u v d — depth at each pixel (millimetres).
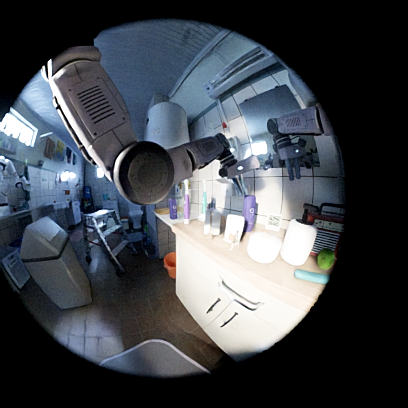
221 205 579
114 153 94
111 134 85
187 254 402
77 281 343
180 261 468
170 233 1203
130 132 97
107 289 555
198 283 314
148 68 448
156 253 1275
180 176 171
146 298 544
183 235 376
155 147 115
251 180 372
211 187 652
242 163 223
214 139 227
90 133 69
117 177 100
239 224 224
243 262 150
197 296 309
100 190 3645
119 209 2505
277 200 247
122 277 768
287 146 119
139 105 1175
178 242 480
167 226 1174
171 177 144
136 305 454
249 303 94
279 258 101
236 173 255
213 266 251
